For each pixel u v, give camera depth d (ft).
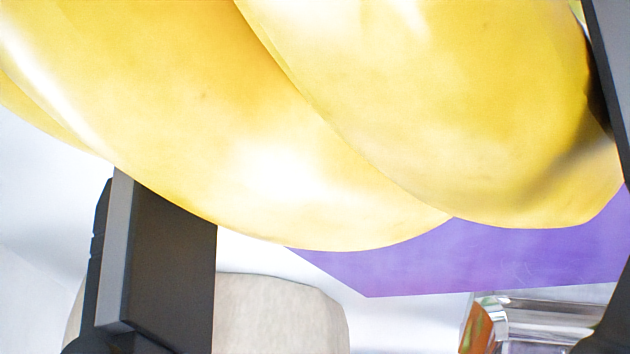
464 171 0.359
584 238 1.008
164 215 0.488
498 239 1.046
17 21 0.333
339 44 0.306
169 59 0.365
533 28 0.324
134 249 0.455
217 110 0.391
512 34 0.318
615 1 0.381
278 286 1.527
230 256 1.474
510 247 1.065
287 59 0.328
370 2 0.289
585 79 0.369
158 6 0.353
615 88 0.360
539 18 0.325
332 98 0.335
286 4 0.299
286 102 0.419
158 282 0.466
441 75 0.312
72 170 1.223
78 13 0.335
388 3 0.289
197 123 0.388
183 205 0.437
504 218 0.414
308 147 0.437
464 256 1.114
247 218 0.449
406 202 0.506
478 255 1.104
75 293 1.861
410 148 0.349
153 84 0.367
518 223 0.426
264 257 1.455
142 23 0.350
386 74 0.312
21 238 1.555
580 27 0.388
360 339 1.874
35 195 1.338
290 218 0.460
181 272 0.488
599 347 0.297
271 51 0.333
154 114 0.377
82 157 1.176
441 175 0.366
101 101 0.367
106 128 0.380
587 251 1.044
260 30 0.324
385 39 0.300
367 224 0.496
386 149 0.356
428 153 0.350
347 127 0.352
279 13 0.305
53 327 1.924
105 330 0.446
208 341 0.492
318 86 0.332
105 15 0.340
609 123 0.406
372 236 0.514
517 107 0.340
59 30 0.338
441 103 0.322
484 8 0.305
